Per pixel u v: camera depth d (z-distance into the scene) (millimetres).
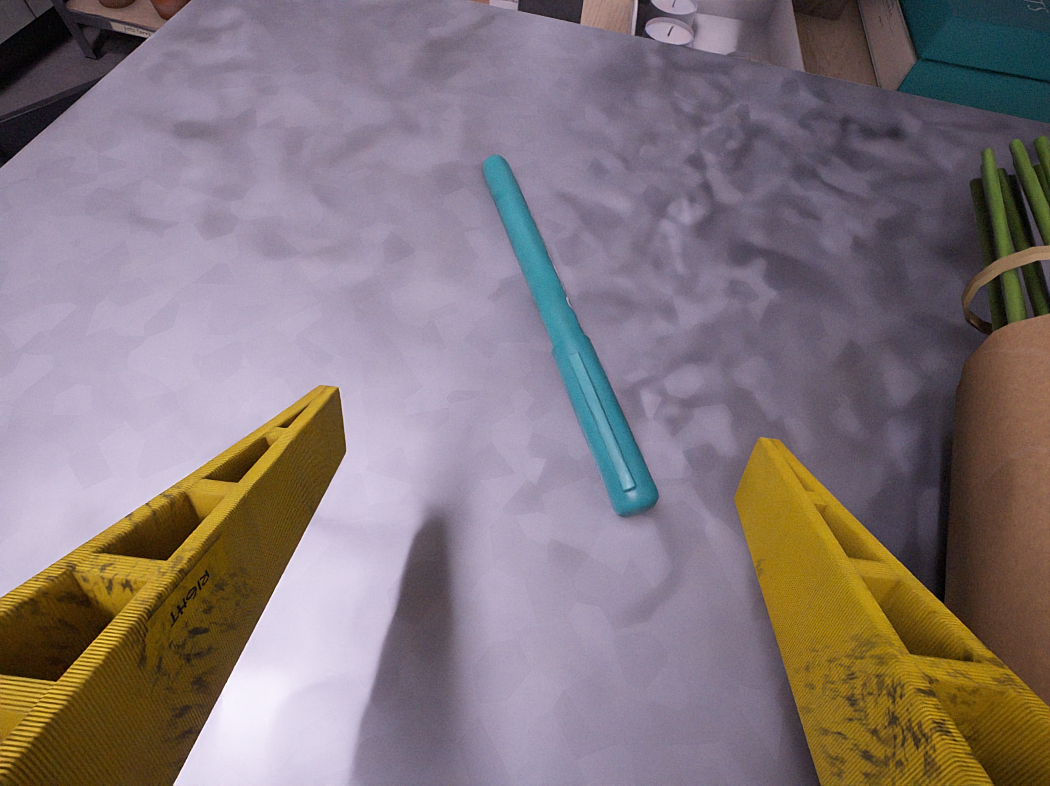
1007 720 57
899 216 211
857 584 68
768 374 169
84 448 141
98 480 137
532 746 116
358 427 150
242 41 235
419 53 241
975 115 251
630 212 201
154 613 56
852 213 210
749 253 195
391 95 224
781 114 239
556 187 205
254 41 236
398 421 152
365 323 167
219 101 214
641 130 226
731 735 120
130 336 159
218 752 112
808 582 77
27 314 160
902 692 57
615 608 132
